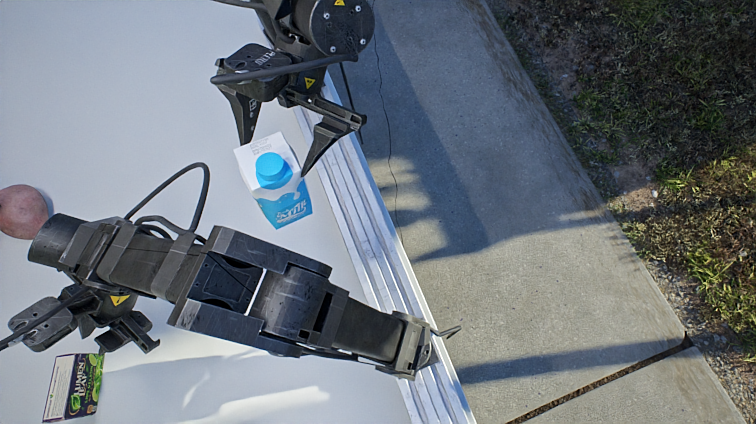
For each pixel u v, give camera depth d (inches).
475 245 63.96
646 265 63.08
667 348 59.57
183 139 38.00
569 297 61.58
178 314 15.75
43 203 35.17
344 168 35.26
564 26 75.46
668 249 63.52
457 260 63.32
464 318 60.86
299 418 31.26
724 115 68.71
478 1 77.20
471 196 66.29
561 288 61.96
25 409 31.92
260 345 16.59
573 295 61.66
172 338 33.05
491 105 71.02
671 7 75.88
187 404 31.70
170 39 41.10
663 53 73.12
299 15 17.70
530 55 73.90
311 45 19.62
